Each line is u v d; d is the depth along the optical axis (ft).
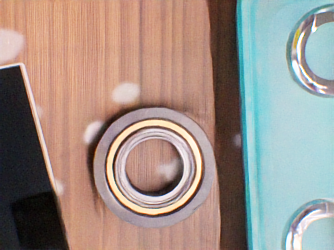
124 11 0.553
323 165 0.572
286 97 0.563
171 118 0.542
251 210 0.521
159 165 0.569
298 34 0.552
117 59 0.556
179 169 0.569
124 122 0.538
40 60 0.549
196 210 0.577
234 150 0.576
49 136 0.556
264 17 0.551
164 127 0.560
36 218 0.370
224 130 0.573
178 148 0.546
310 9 0.557
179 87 0.564
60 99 0.554
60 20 0.548
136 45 0.557
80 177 0.562
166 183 0.572
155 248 0.576
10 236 0.364
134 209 0.550
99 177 0.540
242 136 0.525
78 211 0.565
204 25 0.562
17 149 0.365
